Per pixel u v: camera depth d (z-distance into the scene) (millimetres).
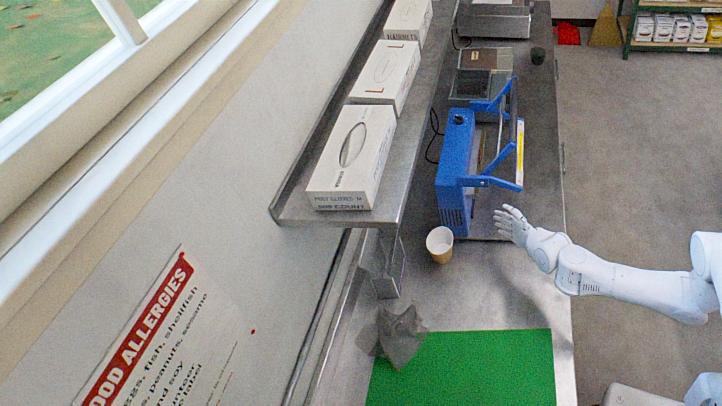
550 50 2293
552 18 3902
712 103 3158
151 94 605
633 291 1050
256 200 827
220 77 661
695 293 978
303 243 1009
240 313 778
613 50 3669
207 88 635
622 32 3629
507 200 1542
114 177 496
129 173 511
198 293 675
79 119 520
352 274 1260
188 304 655
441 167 1307
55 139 494
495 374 1142
